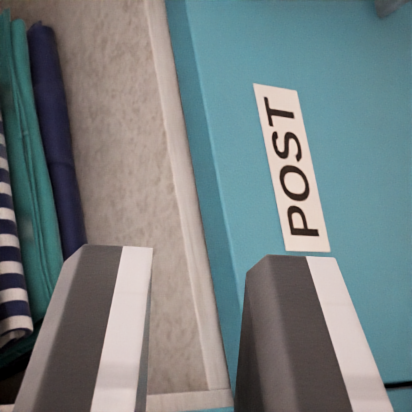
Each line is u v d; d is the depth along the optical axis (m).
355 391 0.072
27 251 0.506
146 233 0.489
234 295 0.449
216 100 0.480
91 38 0.542
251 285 0.096
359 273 0.502
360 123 0.545
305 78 0.528
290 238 0.479
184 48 0.490
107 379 0.071
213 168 0.466
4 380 0.604
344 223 0.508
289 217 0.483
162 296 0.475
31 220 0.508
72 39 0.559
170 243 0.472
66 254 0.518
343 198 0.514
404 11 0.613
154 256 0.482
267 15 0.527
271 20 0.527
